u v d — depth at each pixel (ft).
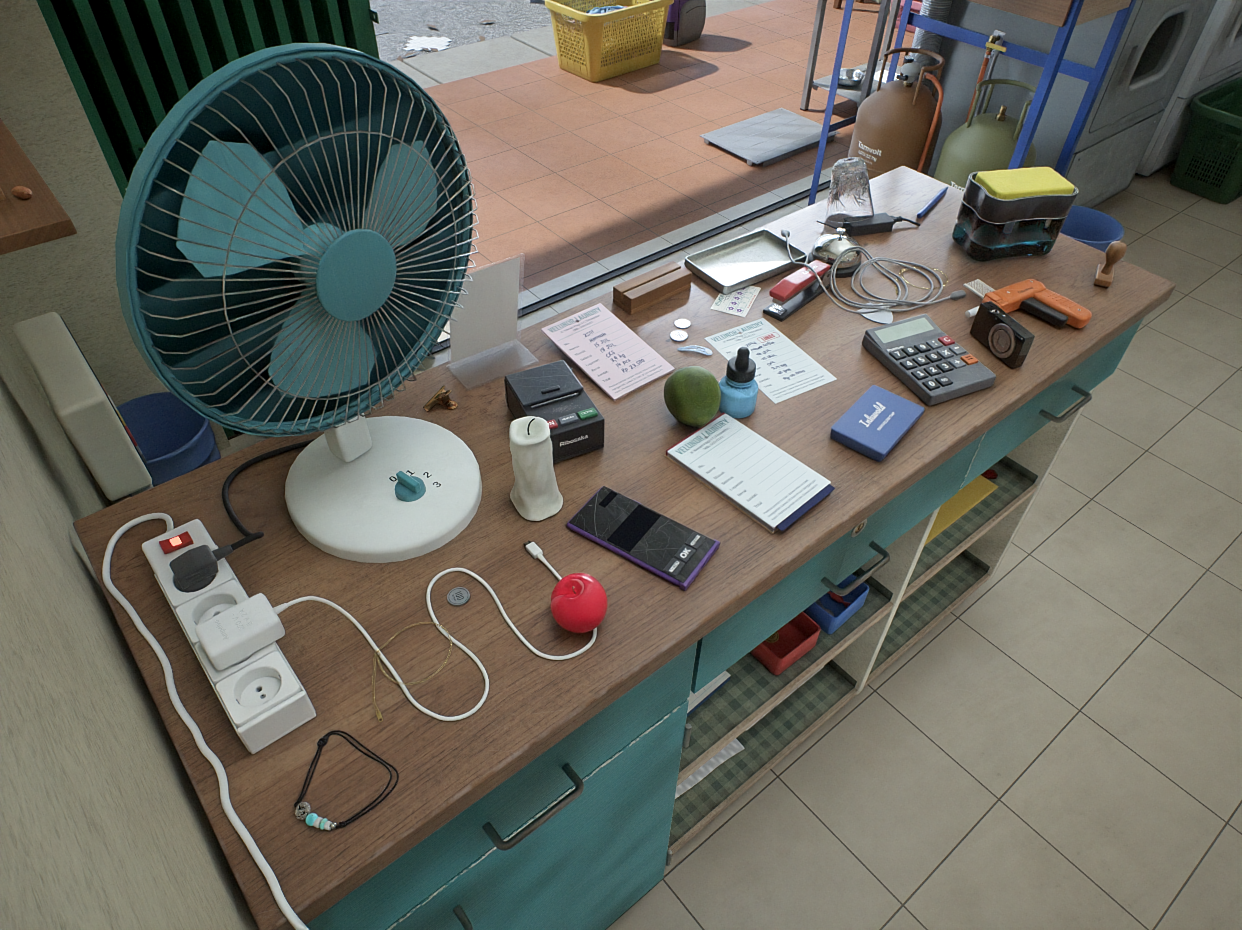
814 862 4.906
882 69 9.431
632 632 2.690
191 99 1.931
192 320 2.218
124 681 2.413
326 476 3.030
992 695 5.725
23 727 1.219
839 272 4.240
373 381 2.850
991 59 9.656
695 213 10.592
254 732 2.316
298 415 2.462
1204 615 6.245
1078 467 7.372
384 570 2.851
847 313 4.028
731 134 12.144
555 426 3.141
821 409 3.509
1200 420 7.867
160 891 1.474
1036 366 3.754
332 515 2.895
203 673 2.552
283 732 2.399
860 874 4.863
